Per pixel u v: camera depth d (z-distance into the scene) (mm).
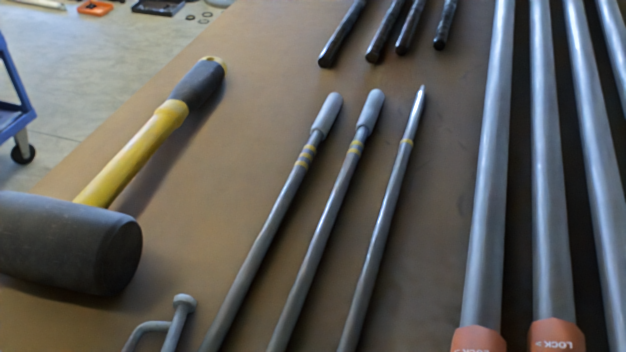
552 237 367
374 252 373
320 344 329
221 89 556
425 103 545
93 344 325
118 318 340
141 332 326
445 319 345
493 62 569
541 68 554
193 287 360
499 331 316
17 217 328
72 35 2726
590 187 424
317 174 454
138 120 509
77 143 2032
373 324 341
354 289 362
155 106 528
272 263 378
